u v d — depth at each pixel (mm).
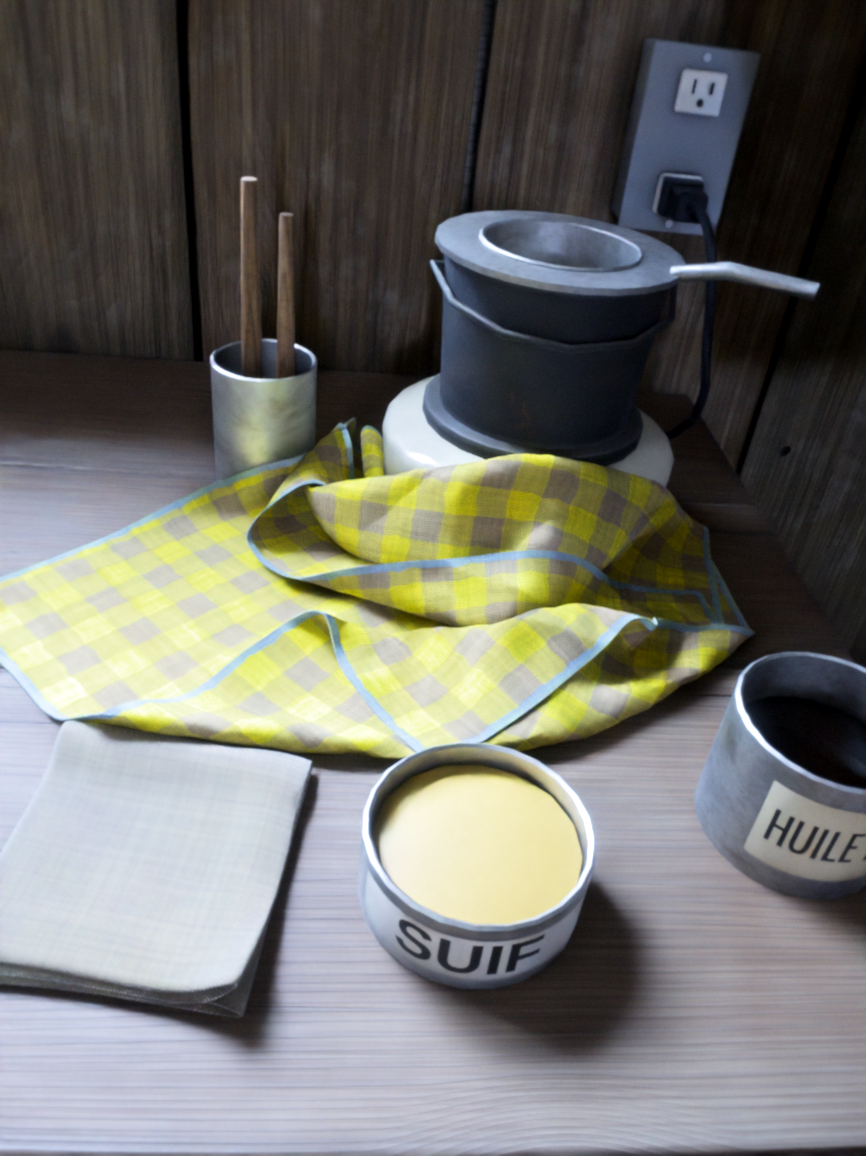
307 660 503
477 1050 343
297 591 557
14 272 767
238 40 675
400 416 614
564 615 506
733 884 414
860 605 1027
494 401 556
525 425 558
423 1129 318
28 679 475
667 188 688
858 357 849
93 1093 317
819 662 442
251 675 486
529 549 533
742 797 406
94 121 703
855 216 773
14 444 669
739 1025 360
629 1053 347
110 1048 330
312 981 359
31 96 690
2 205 735
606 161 737
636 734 487
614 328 523
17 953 348
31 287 775
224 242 762
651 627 519
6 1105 311
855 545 977
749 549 647
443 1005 356
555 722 469
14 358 786
